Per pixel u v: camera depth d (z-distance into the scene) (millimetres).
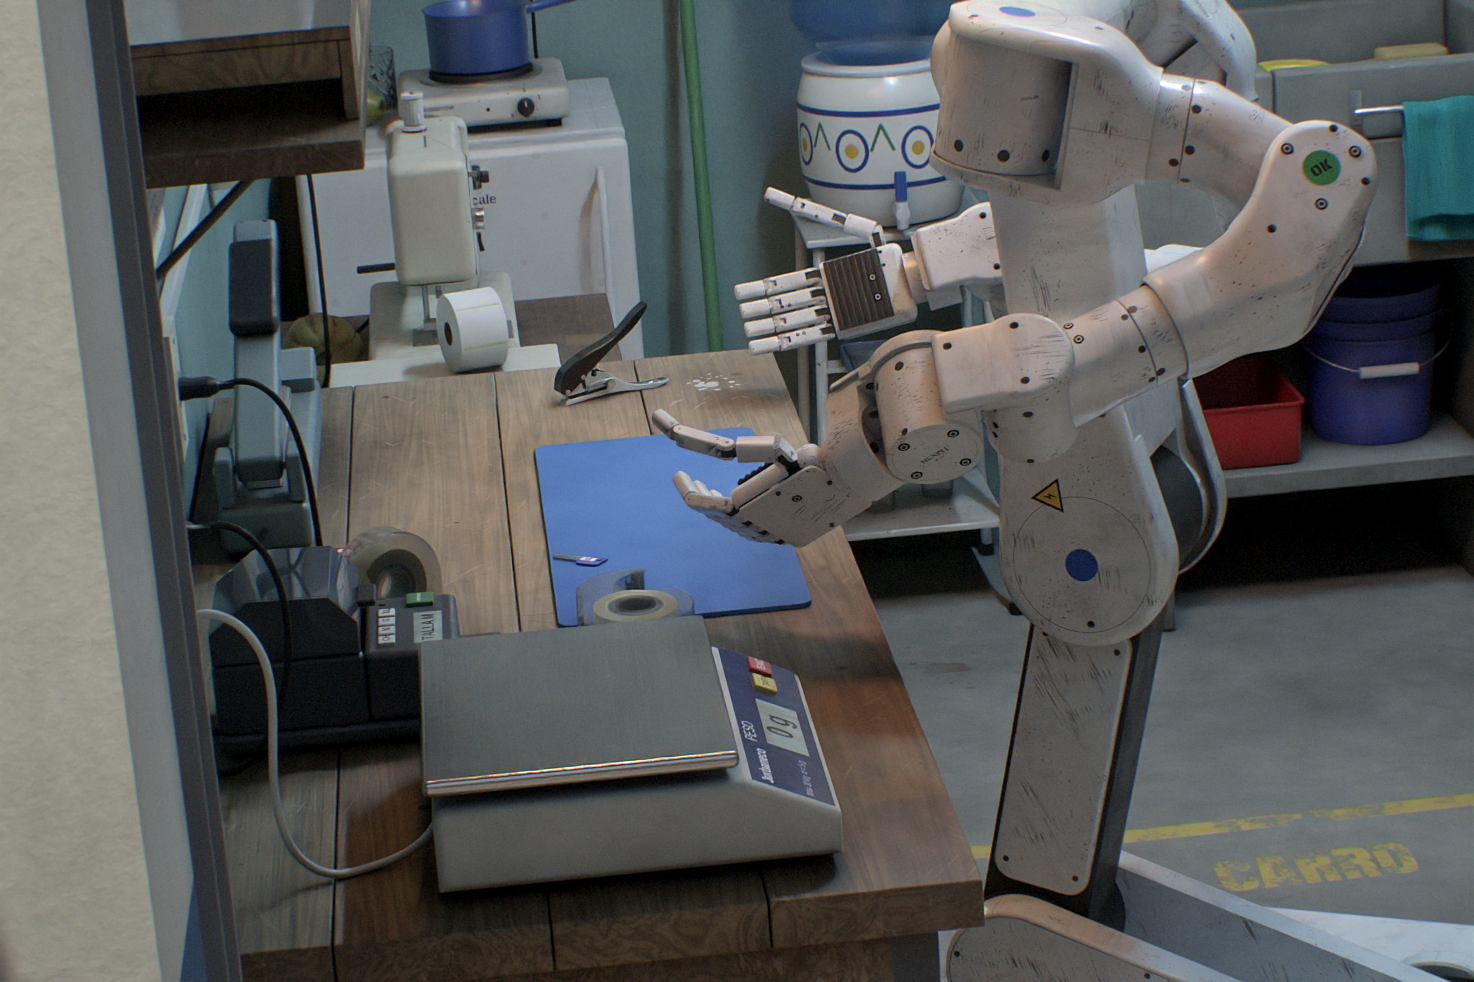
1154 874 3351
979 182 2829
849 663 2813
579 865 2403
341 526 3250
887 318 3516
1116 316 2732
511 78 5169
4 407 1519
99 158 1669
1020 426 2721
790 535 2842
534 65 5256
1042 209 3047
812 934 2396
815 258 5316
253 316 3260
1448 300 5487
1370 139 5109
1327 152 2736
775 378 3624
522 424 3528
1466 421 5450
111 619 1552
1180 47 3218
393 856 2484
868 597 2961
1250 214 2727
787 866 2440
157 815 1657
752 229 5635
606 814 2394
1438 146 5068
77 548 1541
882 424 2746
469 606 3010
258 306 3270
